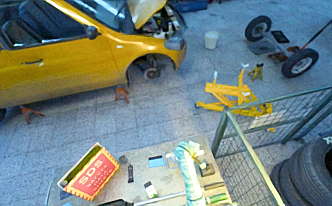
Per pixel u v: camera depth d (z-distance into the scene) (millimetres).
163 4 1745
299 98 2437
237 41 3467
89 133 2363
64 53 1844
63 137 2357
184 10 4439
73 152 2199
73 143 2284
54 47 1780
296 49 2932
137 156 1196
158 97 2679
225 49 3329
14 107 2809
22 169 2111
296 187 1388
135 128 2351
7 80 1922
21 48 1723
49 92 2190
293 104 2381
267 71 2842
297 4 4267
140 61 2593
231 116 1124
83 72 2053
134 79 2997
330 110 1563
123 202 1015
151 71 2357
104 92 2854
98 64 2012
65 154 2191
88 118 2532
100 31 1775
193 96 2631
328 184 1093
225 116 1218
